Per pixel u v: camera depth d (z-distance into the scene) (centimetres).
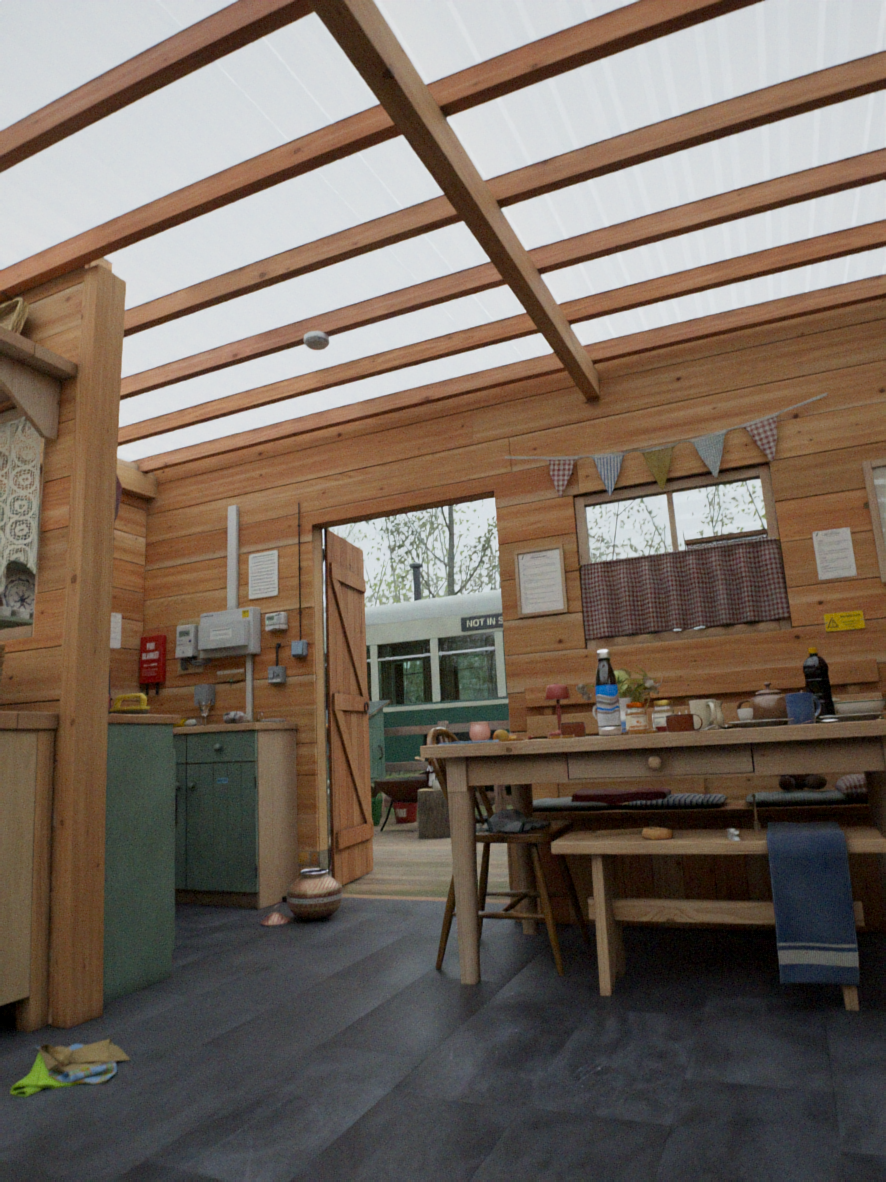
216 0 175.2
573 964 250.5
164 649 455.0
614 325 346.8
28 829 214.8
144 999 233.1
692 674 329.3
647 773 224.7
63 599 235.5
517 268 253.9
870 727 197.8
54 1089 169.0
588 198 259.9
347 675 449.3
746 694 322.6
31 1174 132.7
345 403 414.1
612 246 269.0
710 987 219.0
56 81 190.4
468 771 247.6
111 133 210.1
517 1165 131.4
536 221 266.5
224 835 376.6
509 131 225.9
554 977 237.9
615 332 353.6
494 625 1047.6
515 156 236.9
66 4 171.7
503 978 239.8
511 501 381.2
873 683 303.6
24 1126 151.2
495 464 387.9
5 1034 204.6
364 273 296.5
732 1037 181.7
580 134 224.9
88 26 178.0
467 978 236.6
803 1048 172.0
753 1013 196.3
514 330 330.0
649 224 264.6
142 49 183.5
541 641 363.2
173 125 209.4
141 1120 153.4
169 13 176.6
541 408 382.5
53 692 231.1
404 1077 170.4
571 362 329.2
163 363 351.5
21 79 191.8
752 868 280.1
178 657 443.5
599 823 305.4
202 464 469.2
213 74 196.7
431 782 629.4
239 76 194.7
